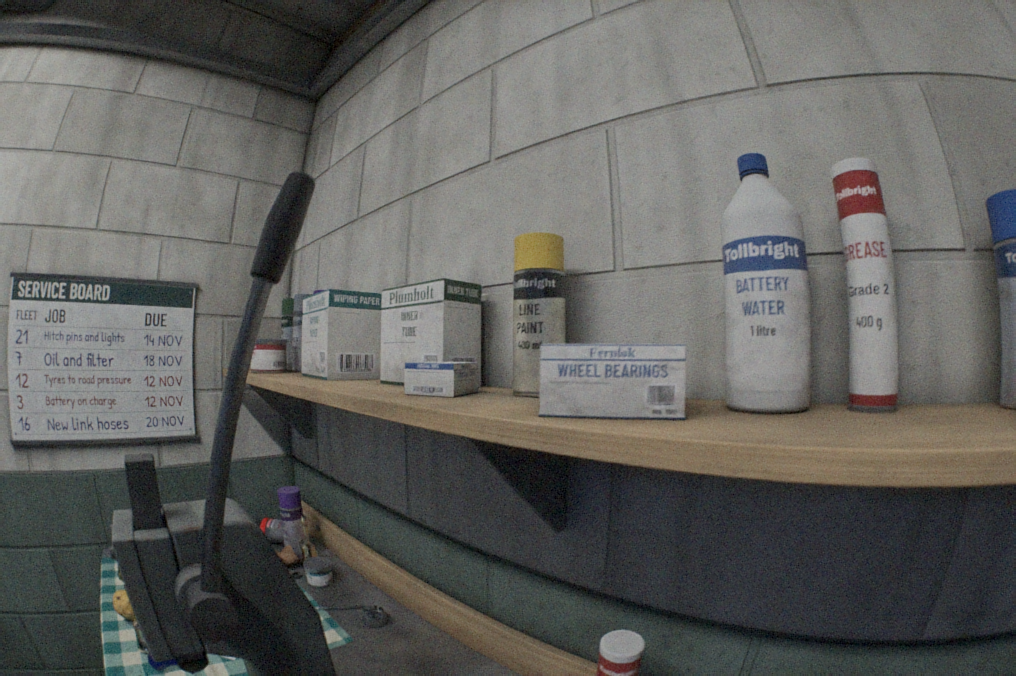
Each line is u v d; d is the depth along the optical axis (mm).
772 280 306
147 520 236
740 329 330
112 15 568
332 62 1082
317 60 1233
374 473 887
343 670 546
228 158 1036
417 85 833
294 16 1093
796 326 300
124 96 710
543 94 602
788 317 301
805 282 306
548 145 601
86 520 663
